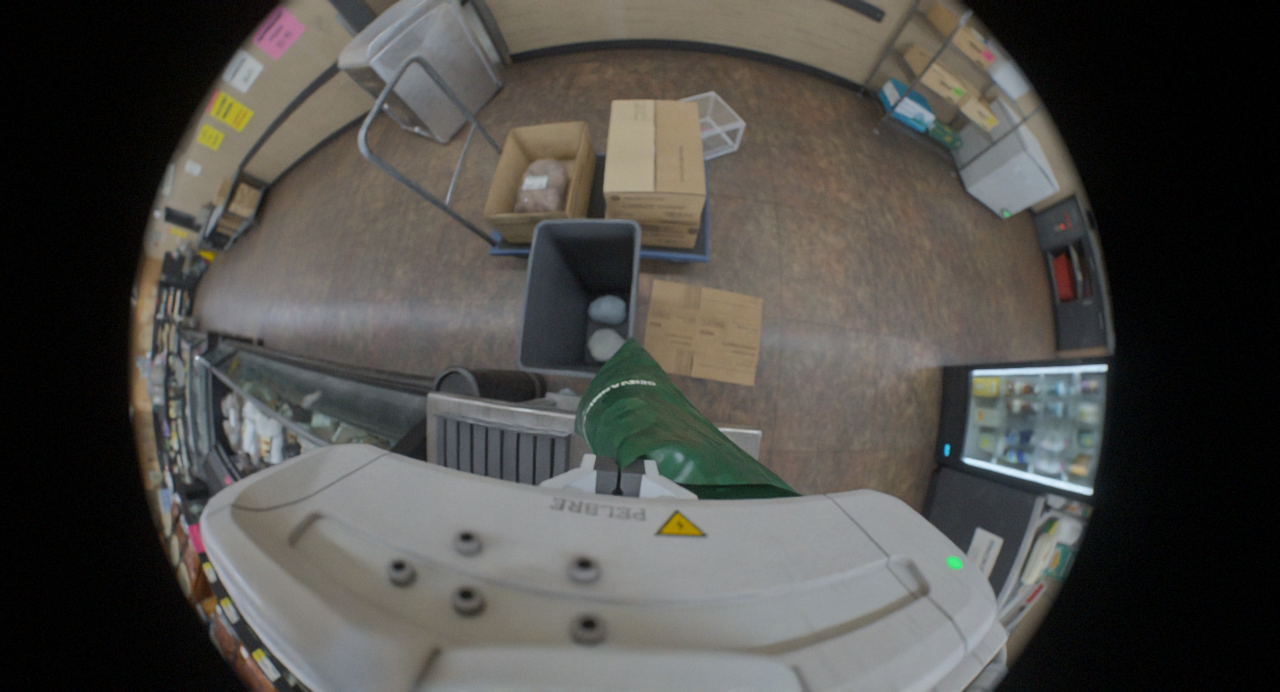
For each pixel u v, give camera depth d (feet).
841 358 4.095
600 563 0.170
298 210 5.782
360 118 5.412
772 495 0.649
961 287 3.770
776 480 0.519
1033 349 3.208
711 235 4.381
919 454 3.804
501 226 3.425
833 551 0.170
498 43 4.265
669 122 2.607
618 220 2.440
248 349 3.346
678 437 0.461
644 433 0.451
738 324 4.263
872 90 3.604
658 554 0.183
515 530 0.191
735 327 4.265
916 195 3.956
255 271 6.133
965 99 1.725
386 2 2.268
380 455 0.243
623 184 2.617
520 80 4.945
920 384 3.875
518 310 4.620
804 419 4.124
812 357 4.151
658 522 0.221
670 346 4.345
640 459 0.415
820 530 0.199
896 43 2.089
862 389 4.029
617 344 4.162
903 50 2.142
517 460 1.549
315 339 5.216
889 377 3.971
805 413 4.126
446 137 4.824
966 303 3.742
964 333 3.739
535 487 0.259
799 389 4.154
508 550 0.169
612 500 0.251
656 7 3.425
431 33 2.539
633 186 2.606
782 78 4.354
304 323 5.320
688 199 2.644
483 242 4.751
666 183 2.579
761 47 3.970
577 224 2.514
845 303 4.118
